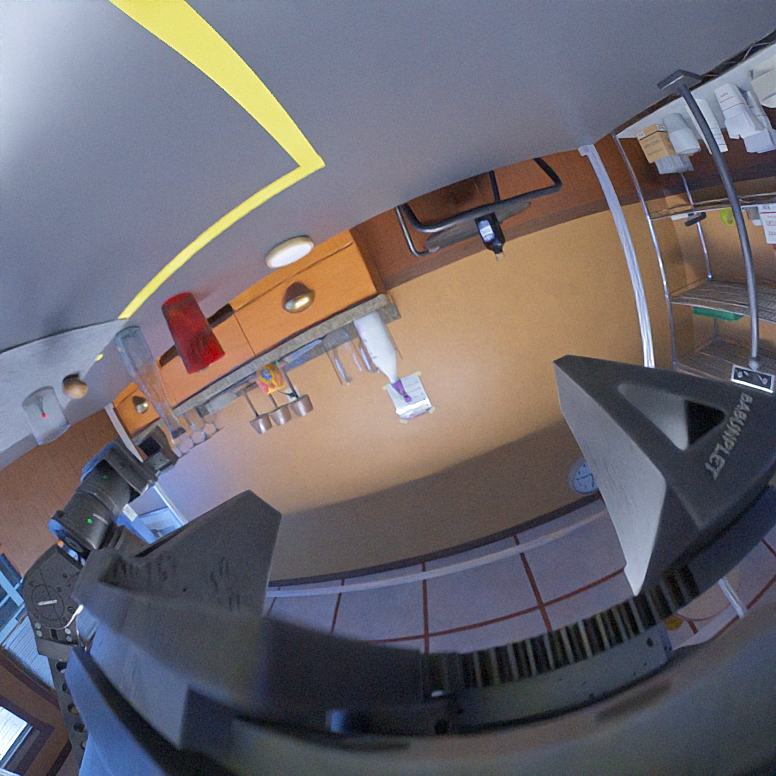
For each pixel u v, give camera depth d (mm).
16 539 372
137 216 168
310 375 1238
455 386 1212
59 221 95
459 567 822
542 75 158
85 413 613
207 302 516
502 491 1388
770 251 311
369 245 1038
